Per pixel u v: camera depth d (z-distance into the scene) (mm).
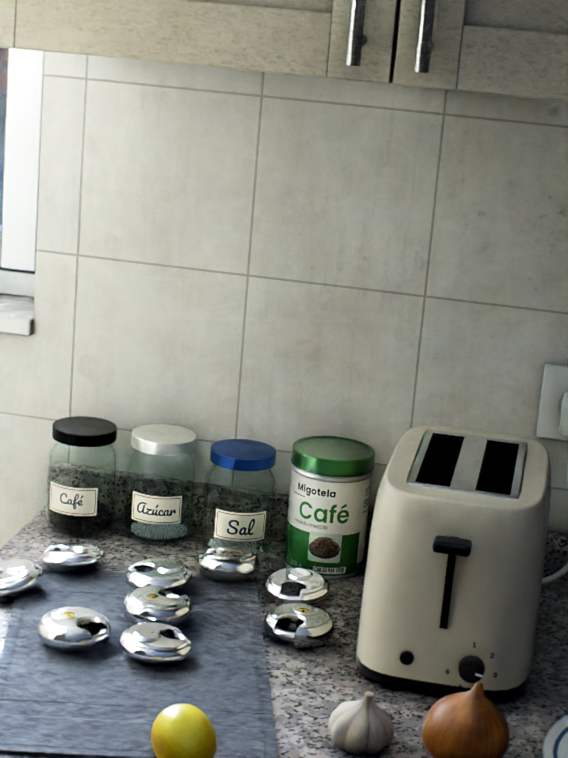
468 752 1309
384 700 1455
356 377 1786
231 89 1733
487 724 1315
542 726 1429
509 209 1707
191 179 1767
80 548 1678
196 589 1660
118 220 1795
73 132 1780
